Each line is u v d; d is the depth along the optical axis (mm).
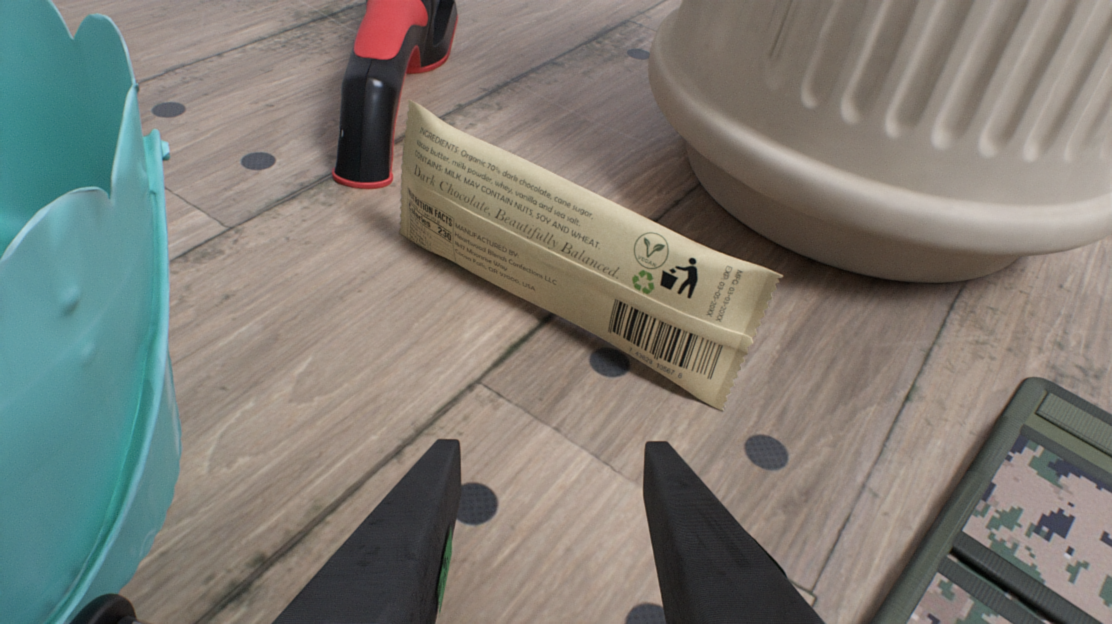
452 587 235
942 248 318
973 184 307
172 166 373
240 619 221
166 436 231
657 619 235
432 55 466
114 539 195
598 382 302
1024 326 356
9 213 268
